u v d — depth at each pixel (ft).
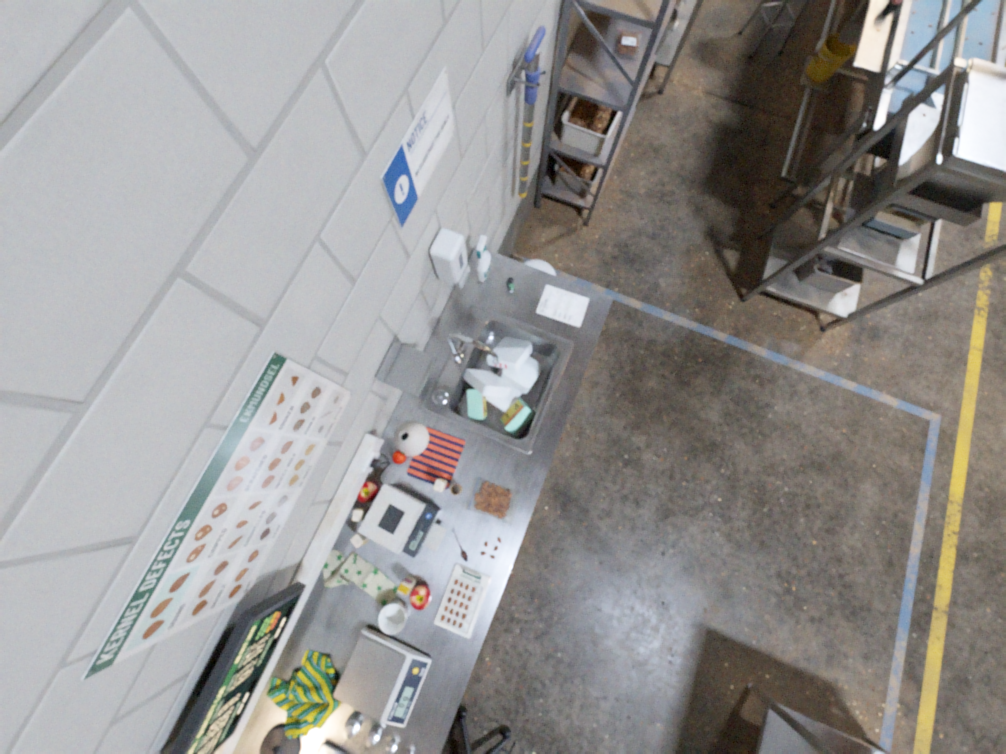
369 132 2.688
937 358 8.897
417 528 4.933
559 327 5.873
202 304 1.974
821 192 9.928
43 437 1.537
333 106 2.295
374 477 5.347
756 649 7.501
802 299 8.422
